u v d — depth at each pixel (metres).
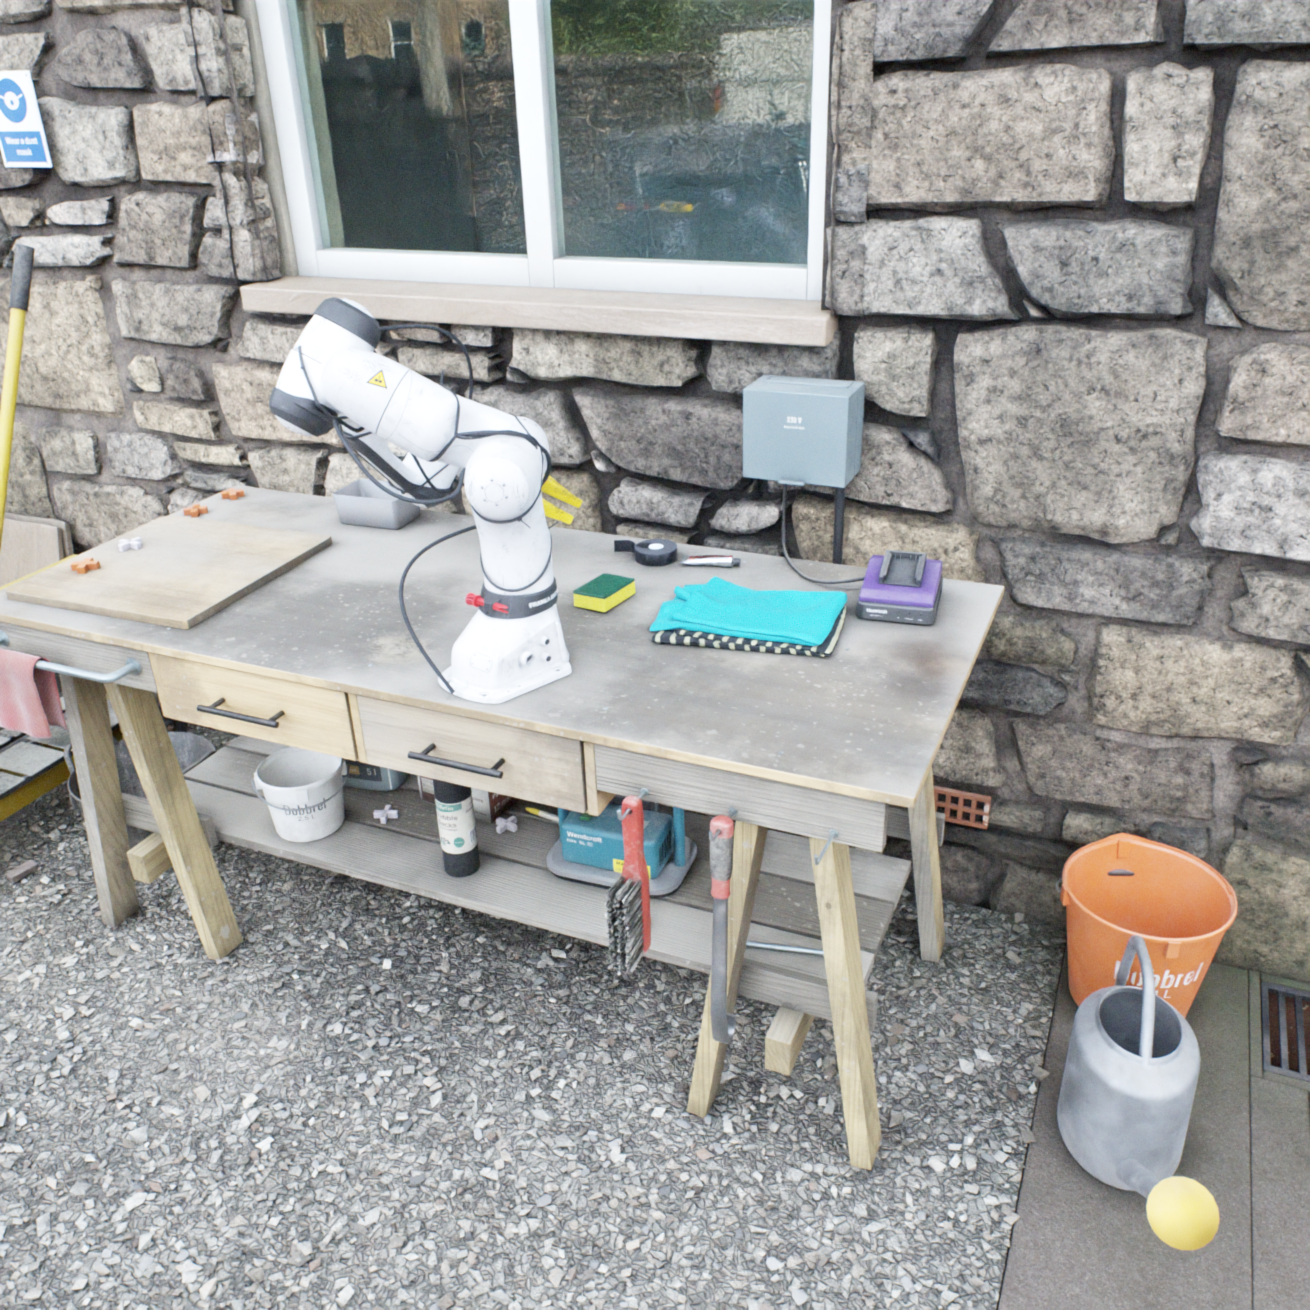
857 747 1.681
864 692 1.825
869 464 2.265
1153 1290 1.782
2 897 2.723
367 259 2.680
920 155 2.004
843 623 2.026
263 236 2.663
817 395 2.127
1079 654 2.291
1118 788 2.359
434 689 1.873
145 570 2.310
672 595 2.176
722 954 1.749
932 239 2.054
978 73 1.929
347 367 1.712
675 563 2.314
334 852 2.399
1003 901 2.567
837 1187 1.962
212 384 2.883
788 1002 1.993
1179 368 1.988
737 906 1.853
